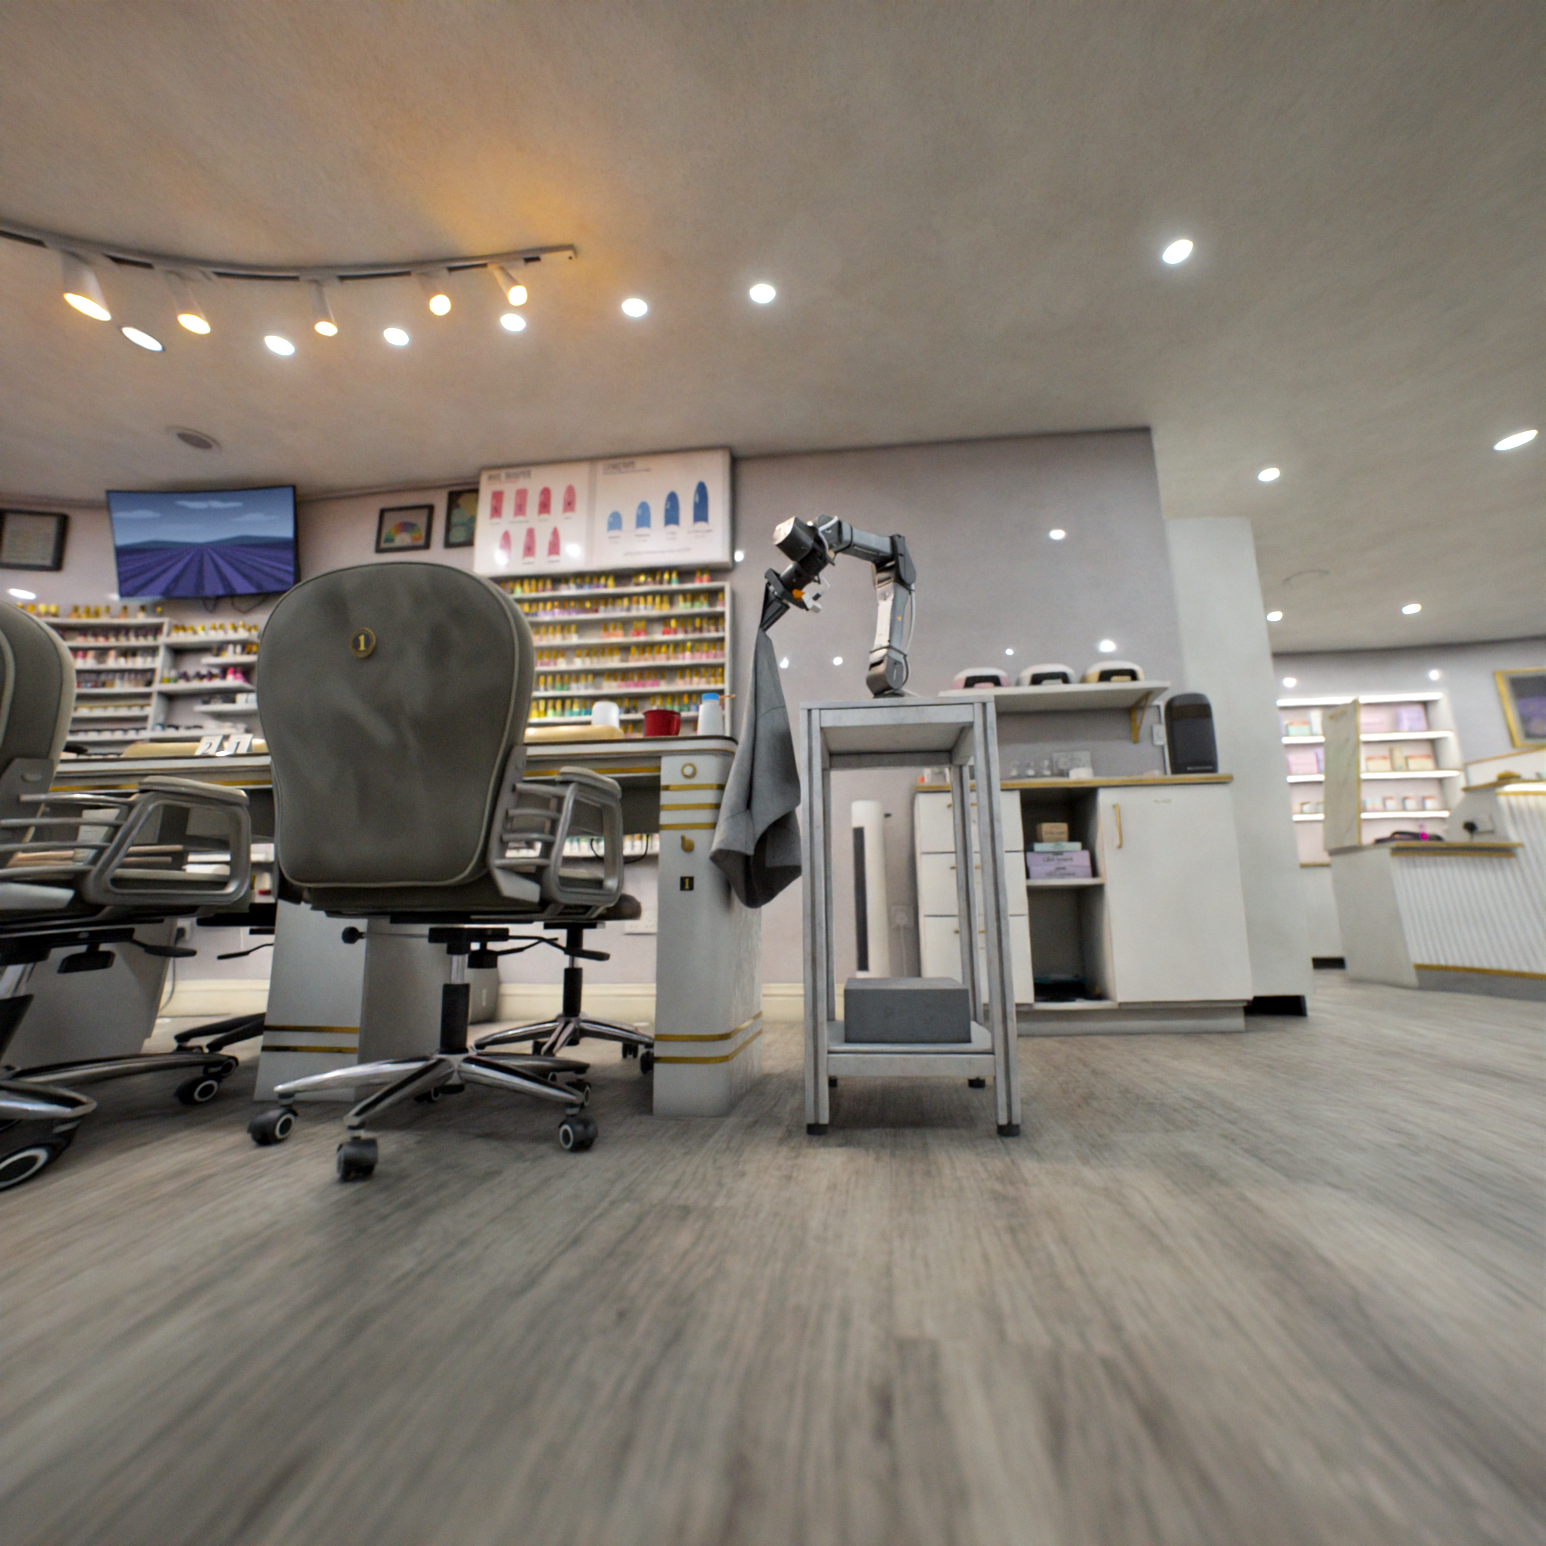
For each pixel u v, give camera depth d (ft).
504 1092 5.895
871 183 7.452
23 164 8.167
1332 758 15.790
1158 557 10.847
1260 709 10.421
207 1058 5.676
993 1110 5.204
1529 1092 6.244
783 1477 1.797
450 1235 3.099
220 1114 5.256
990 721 5.053
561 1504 1.786
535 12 6.328
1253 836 10.106
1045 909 10.040
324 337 9.335
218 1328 2.657
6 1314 3.188
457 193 7.550
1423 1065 6.710
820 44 6.401
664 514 11.573
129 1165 4.452
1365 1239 3.171
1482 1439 2.315
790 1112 5.242
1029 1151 4.223
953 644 10.948
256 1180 3.885
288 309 8.966
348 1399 2.194
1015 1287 2.612
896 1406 2.001
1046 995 9.269
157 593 12.365
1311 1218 3.283
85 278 8.610
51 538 13.086
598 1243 3.024
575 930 6.962
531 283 8.579
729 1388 2.073
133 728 12.035
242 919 6.751
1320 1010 10.215
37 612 12.605
